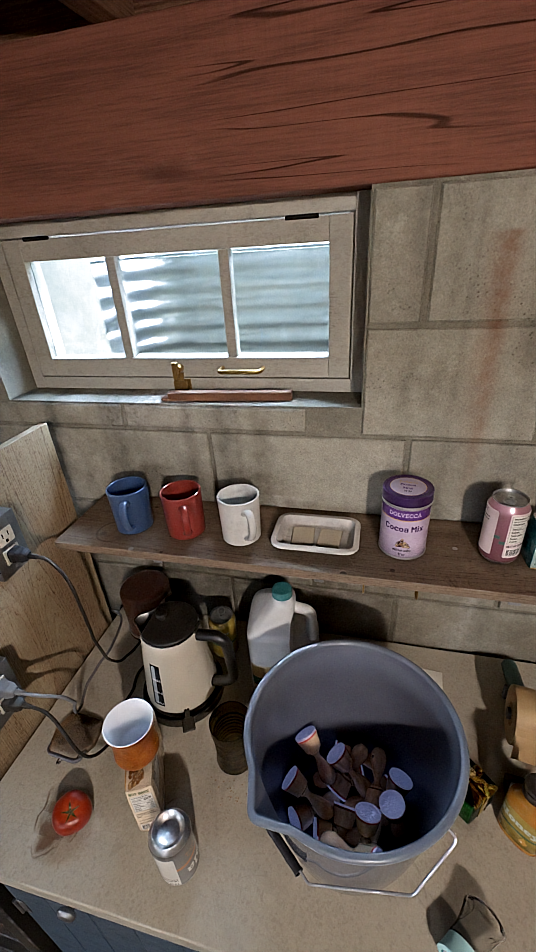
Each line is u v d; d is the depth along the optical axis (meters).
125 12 0.625
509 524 0.700
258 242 0.797
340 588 1.042
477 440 0.788
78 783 0.826
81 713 0.951
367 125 0.601
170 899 0.671
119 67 0.636
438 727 0.652
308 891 0.669
